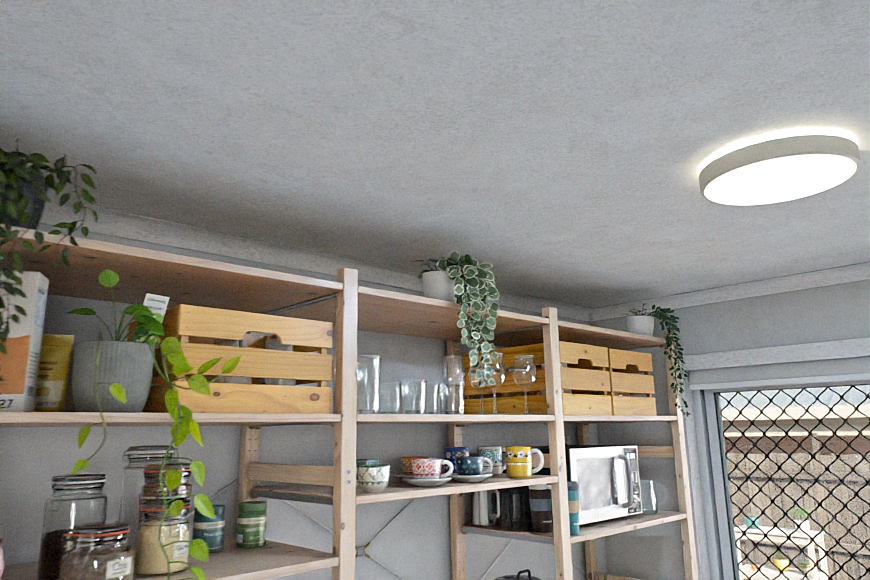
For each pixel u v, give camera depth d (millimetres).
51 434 1573
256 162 1430
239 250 1993
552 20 952
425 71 1081
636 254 2246
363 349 2272
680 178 1566
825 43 1022
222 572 1337
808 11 942
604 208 1770
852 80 1134
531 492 2230
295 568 1401
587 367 2477
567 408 2194
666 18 952
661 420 2625
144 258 1297
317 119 1239
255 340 1772
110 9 910
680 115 1250
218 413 1341
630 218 1859
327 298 1694
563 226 1921
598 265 2388
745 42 1015
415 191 1620
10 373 1176
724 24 969
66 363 1371
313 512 2028
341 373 1573
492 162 1453
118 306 1730
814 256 2316
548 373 2167
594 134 1324
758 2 920
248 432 1873
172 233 1849
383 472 1634
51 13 916
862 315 2441
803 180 1434
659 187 1623
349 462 1540
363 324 2136
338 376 1580
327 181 1545
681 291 2873
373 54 1029
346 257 2217
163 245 1842
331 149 1371
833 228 1989
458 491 1771
